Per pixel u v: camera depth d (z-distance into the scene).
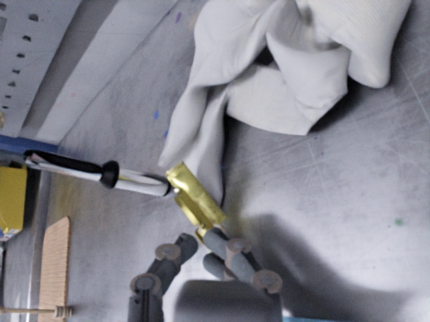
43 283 0.629
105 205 0.409
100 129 0.475
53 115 0.580
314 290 0.153
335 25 0.122
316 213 0.159
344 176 0.149
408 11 0.126
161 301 0.163
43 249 0.670
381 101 0.136
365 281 0.132
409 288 0.116
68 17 0.322
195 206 0.207
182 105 0.217
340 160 0.152
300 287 0.161
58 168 0.231
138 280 0.161
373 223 0.133
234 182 0.215
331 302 0.144
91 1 0.326
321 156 0.161
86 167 0.247
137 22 0.358
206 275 0.225
